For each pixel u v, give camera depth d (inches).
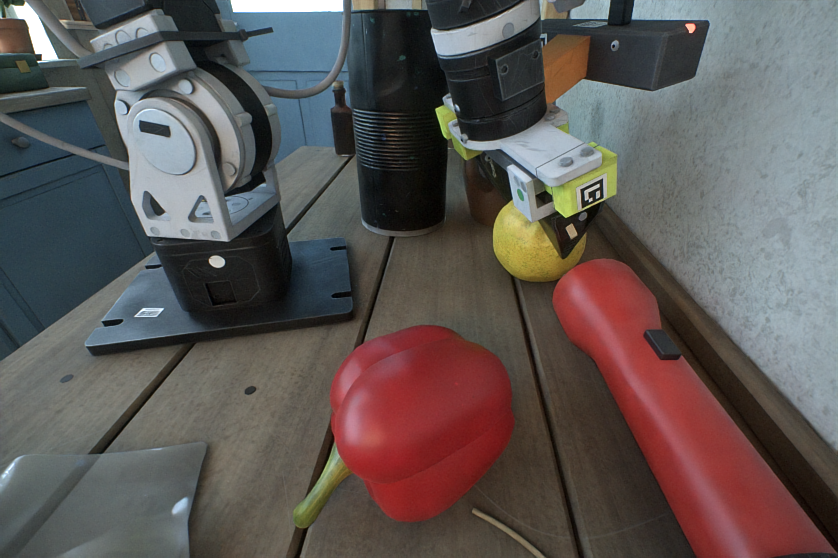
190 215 9.53
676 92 12.26
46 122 45.89
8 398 8.80
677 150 12.08
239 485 7.10
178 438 7.93
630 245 13.56
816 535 4.88
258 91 9.63
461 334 10.68
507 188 12.45
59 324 11.07
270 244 10.54
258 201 11.26
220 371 9.52
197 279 10.38
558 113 8.46
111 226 55.51
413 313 11.49
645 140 14.08
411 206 15.16
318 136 78.89
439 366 5.79
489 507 6.75
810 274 7.52
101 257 54.11
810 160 7.62
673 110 12.39
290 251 14.01
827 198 7.24
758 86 8.99
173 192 9.10
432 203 15.55
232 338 10.57
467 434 5.73
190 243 9.77
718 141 10.25
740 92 9.54
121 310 10.99
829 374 7.07
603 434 8.00
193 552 6.18
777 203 8.34
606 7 18.25
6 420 8.30
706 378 9.31
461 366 5.96
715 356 9.07
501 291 12.48
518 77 7.32
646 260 12.54
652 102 13.70
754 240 8.92
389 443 4.98
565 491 7.22
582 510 6.72
